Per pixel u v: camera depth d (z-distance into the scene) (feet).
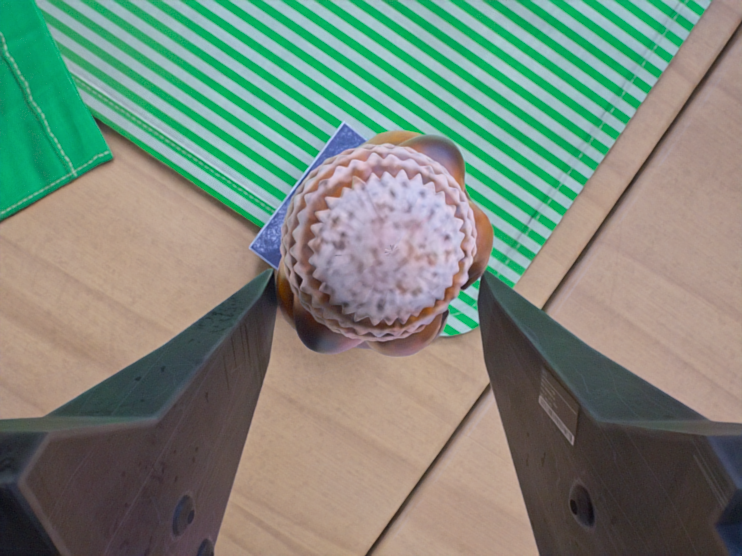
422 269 0.220
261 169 0.719
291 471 0.772
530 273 0.741
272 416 0.765
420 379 0.757
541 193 0.718
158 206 0.737
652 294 0.741
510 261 0.728
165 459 0.250
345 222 0.216
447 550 0.781
